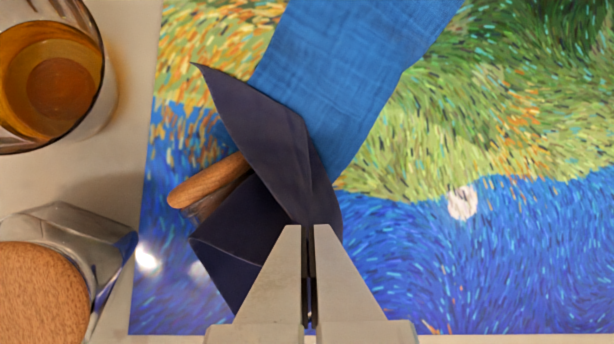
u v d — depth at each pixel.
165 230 0.265
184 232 0.268
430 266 0.317
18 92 0.241
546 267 0.347
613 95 0.360
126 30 0.256
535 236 0.343
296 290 0.126
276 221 0.202
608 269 0.366
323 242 0.151
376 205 0.303
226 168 0.219
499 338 0.341
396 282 0.310
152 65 0.261
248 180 0.221
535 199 0.342
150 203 0.262
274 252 0.145
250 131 0.223
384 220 0.305
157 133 0.261
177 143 0.264
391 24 0.296
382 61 0.284
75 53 0.248
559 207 0.349
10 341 0.154
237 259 0.218
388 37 0.288
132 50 0.257
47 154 0.247
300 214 0.176
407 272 0.312
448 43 0.314
